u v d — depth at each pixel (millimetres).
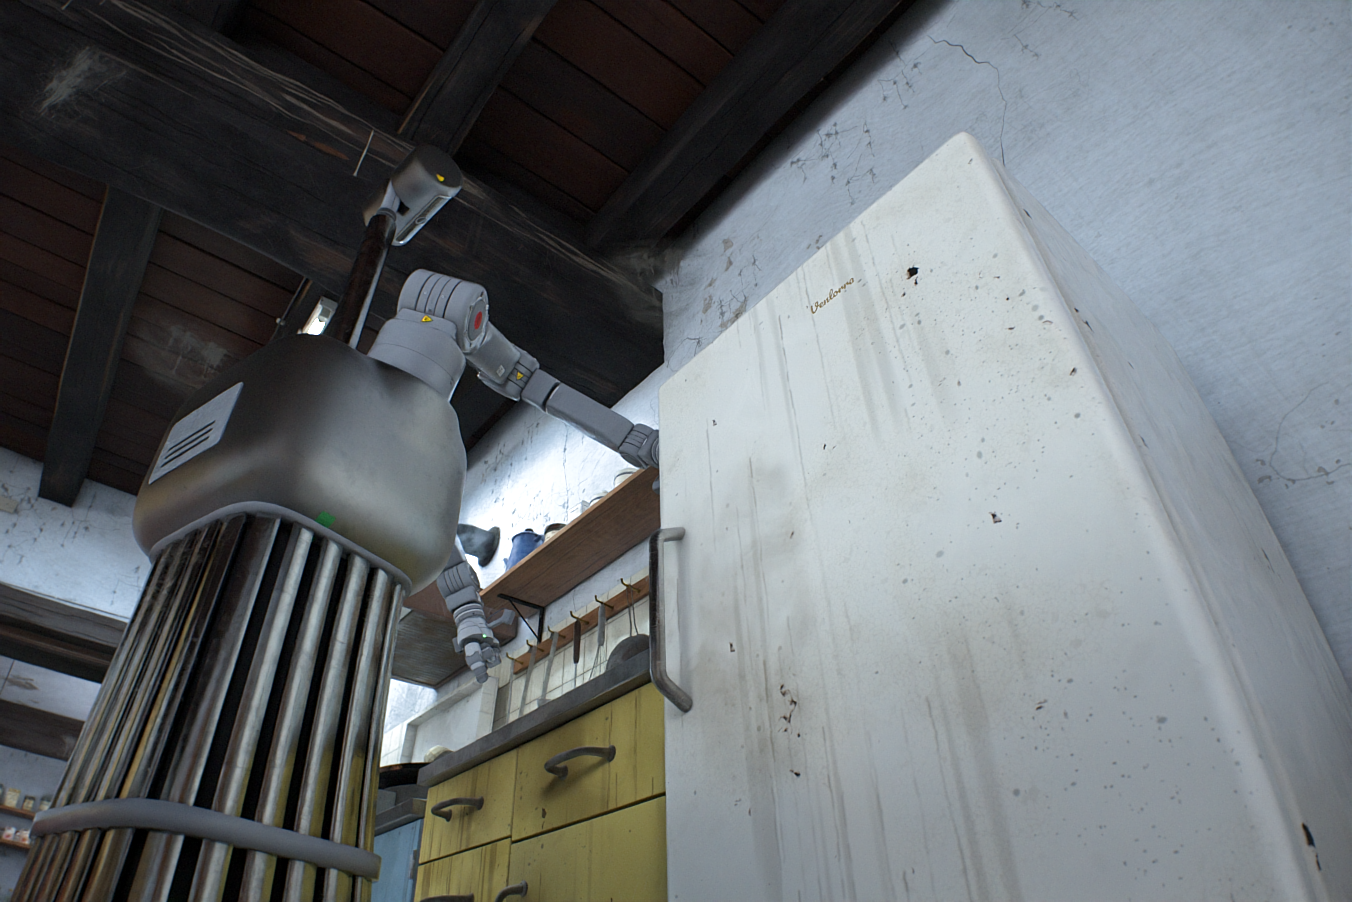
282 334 2898
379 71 2288
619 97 2402
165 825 656
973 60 1849
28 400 3406
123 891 636
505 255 2274
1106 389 616
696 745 803
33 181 2503
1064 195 1470
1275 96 1171
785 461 865
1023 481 619
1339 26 1105
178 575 882
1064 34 1626
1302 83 1137
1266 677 524
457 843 1217
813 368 889
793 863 650
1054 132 1548
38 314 2992
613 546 2221
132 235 2512
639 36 2250
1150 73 1399
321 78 2247
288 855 735
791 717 717
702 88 2369
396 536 999
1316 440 964
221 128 1844
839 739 664
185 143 1864
